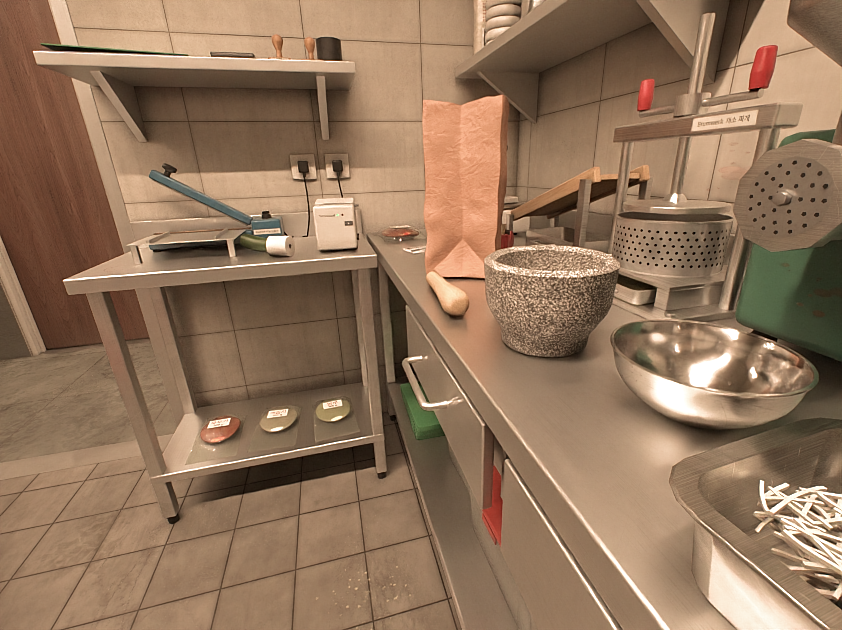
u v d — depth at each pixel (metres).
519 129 1.582
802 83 0.657
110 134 1.253
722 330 0.423
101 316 1.042
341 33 1.325
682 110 0.630
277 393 1.687
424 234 1.467
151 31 1.198
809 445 0.254
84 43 1.168
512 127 1.576
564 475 0.313
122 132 1.260
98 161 1.266
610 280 0.458
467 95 1.492
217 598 1.066
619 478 0.308
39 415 1.917
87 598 1.076
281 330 1.602
